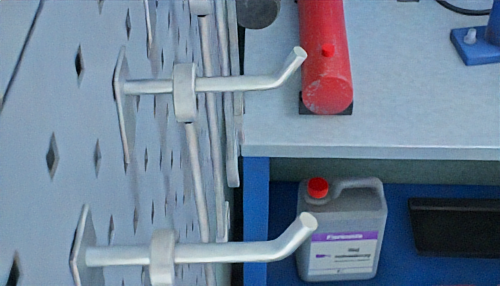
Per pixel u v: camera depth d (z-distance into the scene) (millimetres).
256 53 1397
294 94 1312
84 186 233
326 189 1673
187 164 569
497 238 1929
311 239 1710
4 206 161
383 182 2115
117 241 290
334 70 1214
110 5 270
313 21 1320
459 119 1264
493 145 1219
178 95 280
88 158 238
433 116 1269
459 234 1937
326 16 1322
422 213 1987
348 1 1520
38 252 186
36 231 184
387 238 1931
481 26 1416
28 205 178
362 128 1248
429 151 1225
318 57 1242
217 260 227
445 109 1282
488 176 2089
